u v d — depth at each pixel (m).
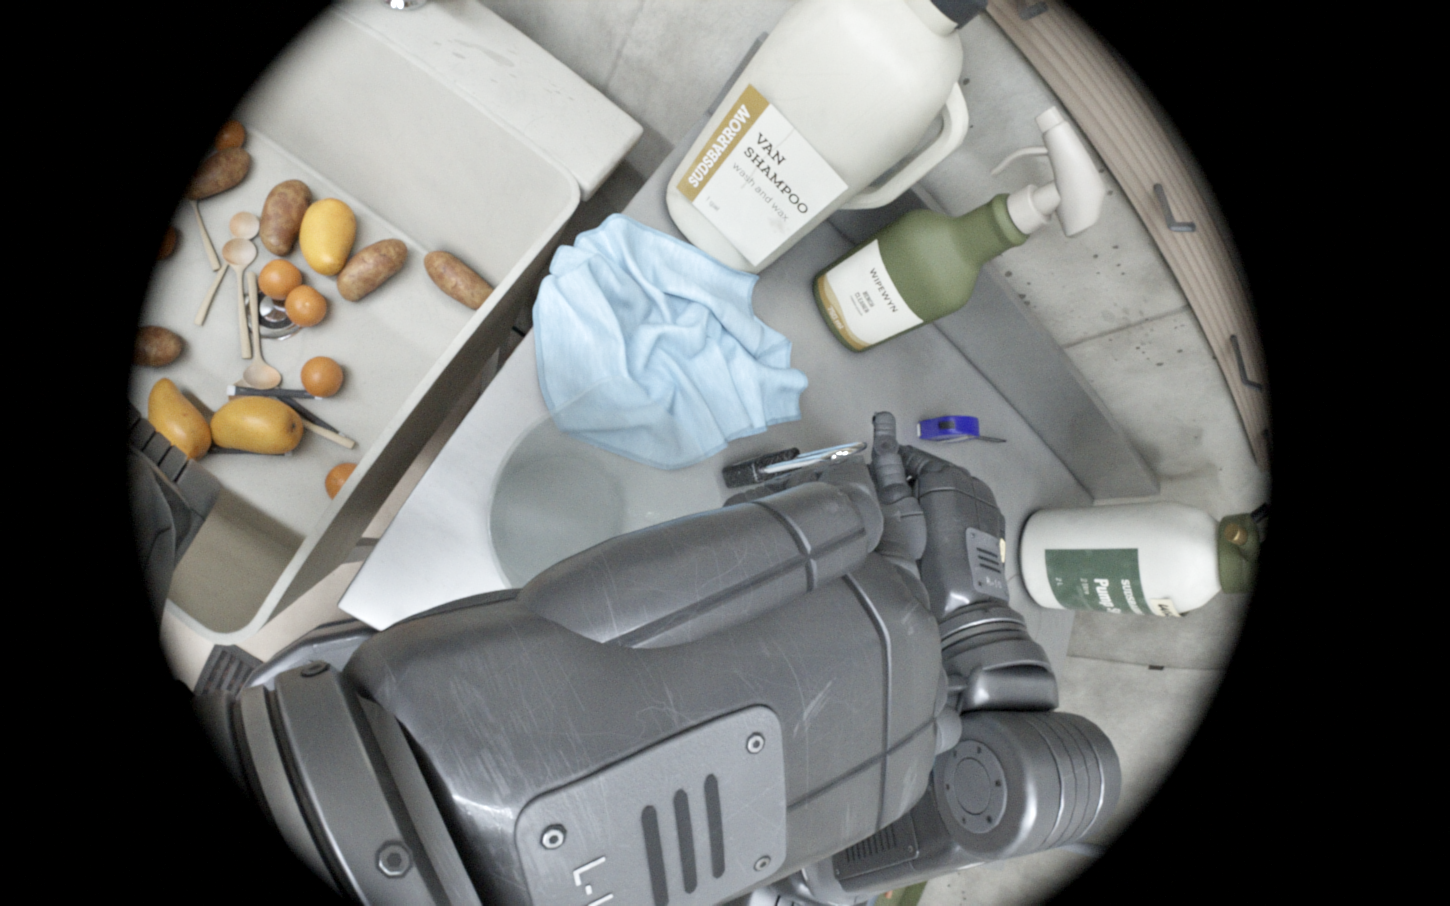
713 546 0.081
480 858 0.055
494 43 0.448
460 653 0.065
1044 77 0.339
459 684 0.062
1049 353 0.556
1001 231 0.356
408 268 0.669
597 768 0.062
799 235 0.415
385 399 0.633
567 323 0.397
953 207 0.498
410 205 0.606
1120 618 0.873
